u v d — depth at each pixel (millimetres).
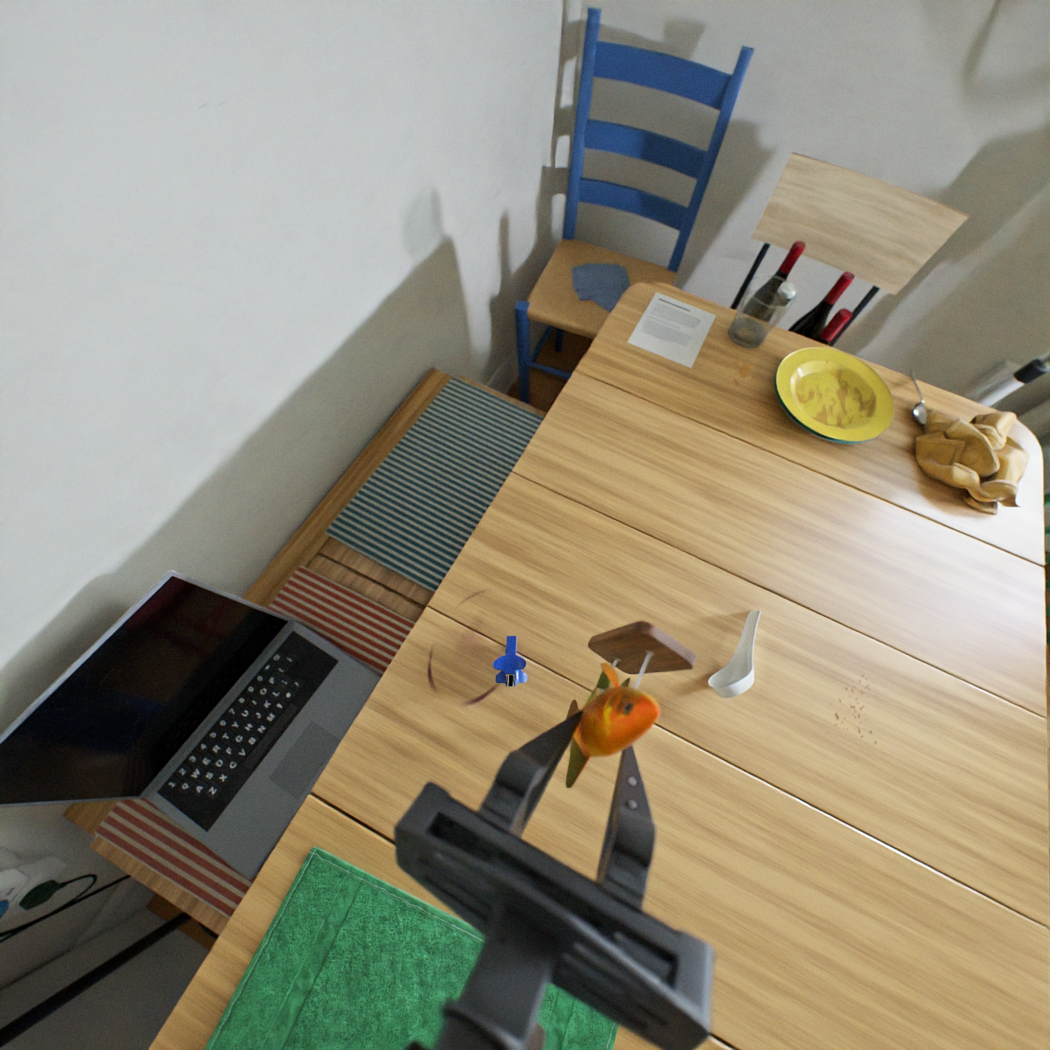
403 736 455
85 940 817
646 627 245
